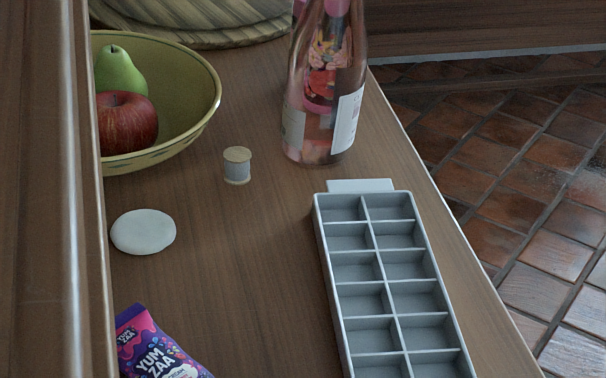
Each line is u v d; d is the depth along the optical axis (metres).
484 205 2.020
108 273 0.255
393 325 0.631
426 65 2.531
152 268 0.688
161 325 0.641
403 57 2.517
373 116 0.882
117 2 1.009
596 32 1.959
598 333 1.715
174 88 0.827
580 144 2.248
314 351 0.629
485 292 0.687
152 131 0.737
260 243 0.719
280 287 0.679
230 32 0.975
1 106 0.309
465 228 1.951
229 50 0.975
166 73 0.833
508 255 1.885
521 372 0.623
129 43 0.833
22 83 0.212
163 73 0.834
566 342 1.691
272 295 0.671
